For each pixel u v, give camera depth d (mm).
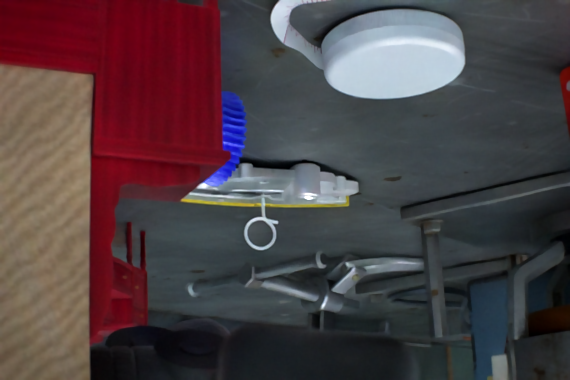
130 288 500
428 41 265
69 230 174
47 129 177
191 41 199
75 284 171
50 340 165
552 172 463
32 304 165
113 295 489
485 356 717
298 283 640
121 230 542
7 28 177
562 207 505
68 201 175
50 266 169
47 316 166
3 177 170
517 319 510
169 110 191
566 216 513
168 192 213
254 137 382
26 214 170
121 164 184
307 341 70
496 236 577
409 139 396
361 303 935
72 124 180
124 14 192
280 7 258
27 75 178
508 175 465
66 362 165
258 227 553
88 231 176
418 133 388
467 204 492
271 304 904
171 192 213
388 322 715
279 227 556
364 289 789
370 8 267
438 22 269
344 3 263
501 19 277
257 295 837
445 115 367
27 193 171
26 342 163
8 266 165
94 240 176
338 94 337
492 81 331
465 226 540
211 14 203
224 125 302
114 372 185
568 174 457
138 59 191
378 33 265
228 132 304
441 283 514
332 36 277
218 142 194
